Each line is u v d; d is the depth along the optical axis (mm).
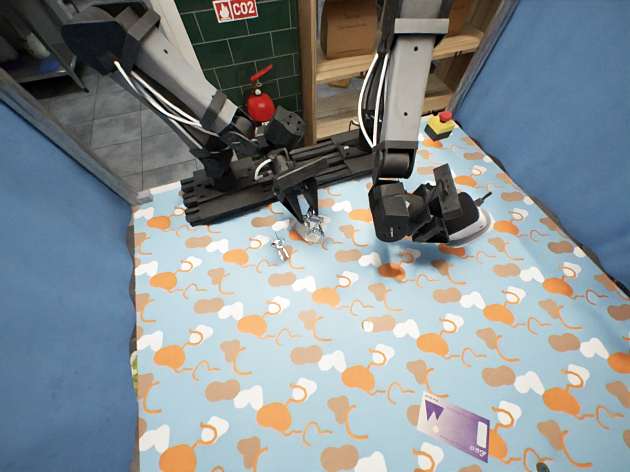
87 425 378
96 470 377
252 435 463
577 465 444
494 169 791
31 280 371
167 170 1994
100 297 490
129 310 553
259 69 1162
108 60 377
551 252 649
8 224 371
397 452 452
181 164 2027
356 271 622
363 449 454
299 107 1408
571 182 643
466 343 542
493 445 457
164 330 553
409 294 594
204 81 444
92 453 376
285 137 479
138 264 630
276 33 1062
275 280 610
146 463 444
